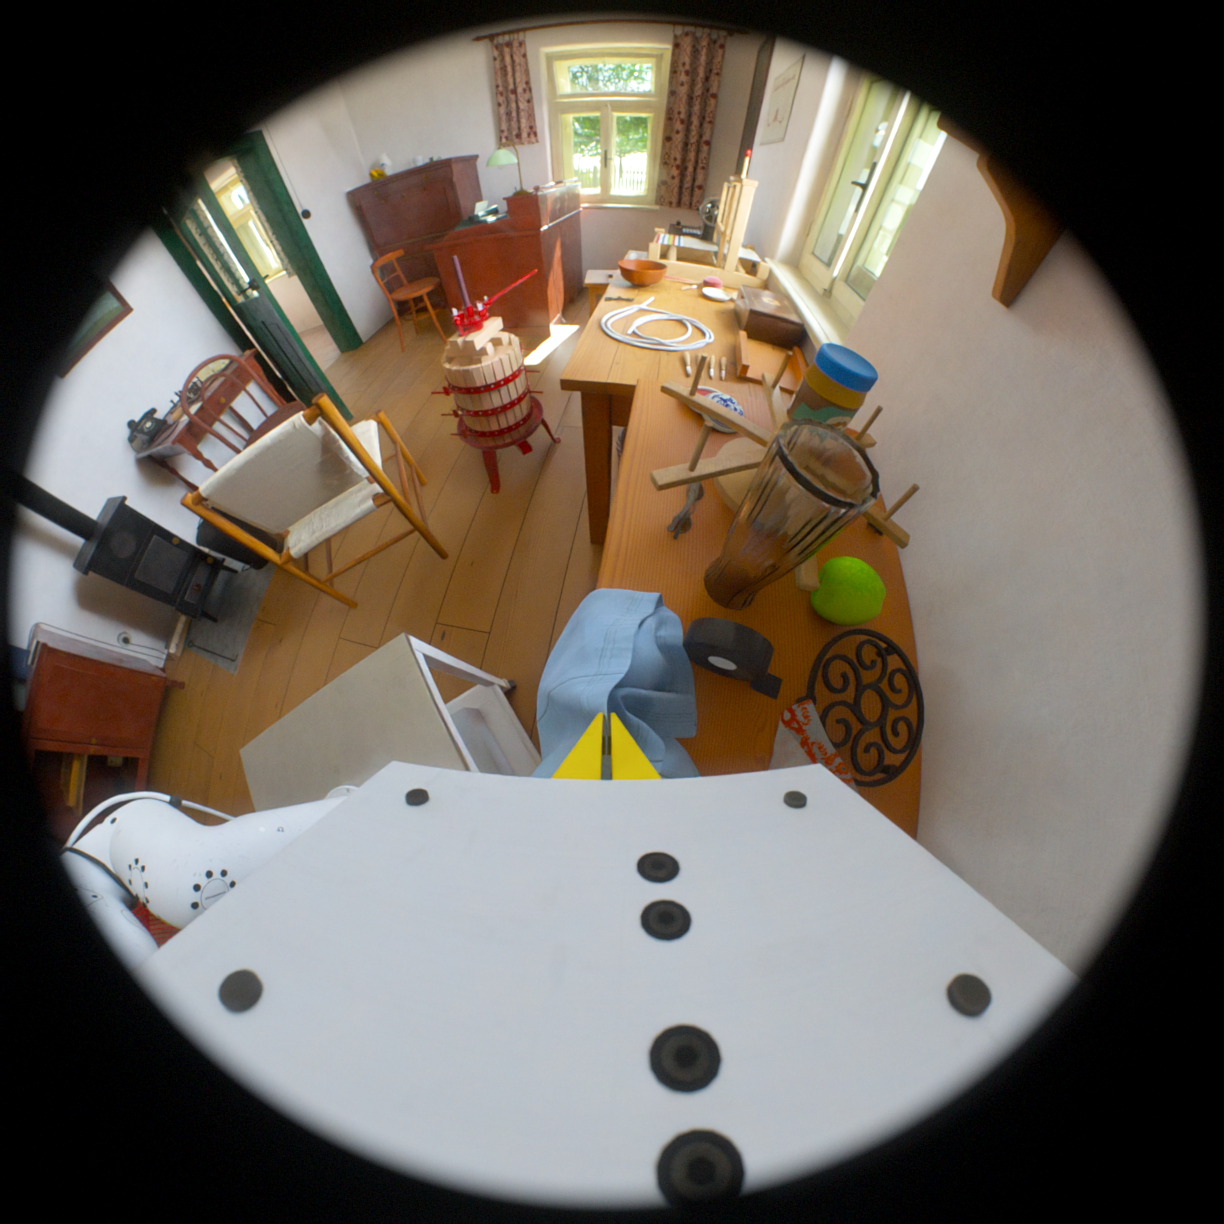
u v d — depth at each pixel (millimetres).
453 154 1126
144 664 841
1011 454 194
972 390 230
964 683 254
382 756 407
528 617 1186
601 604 336
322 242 1206
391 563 1261
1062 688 138
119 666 632
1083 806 92
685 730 293
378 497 845
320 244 1202
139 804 117
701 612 349
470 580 1235
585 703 205
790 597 357
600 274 1505
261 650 1106
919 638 337
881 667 328
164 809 134
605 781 82
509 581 1235
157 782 799
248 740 959
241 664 1076
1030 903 99
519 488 1394
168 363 693
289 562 817
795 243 741
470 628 1168
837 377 309
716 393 441
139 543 663
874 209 363
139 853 84
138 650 875
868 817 55
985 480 234
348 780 390
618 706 238
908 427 357
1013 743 177
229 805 841
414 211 1352
